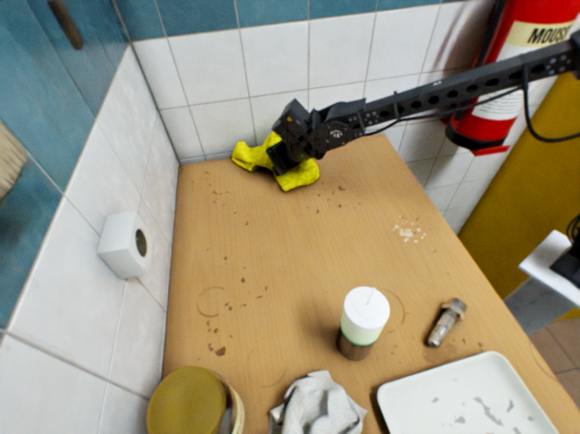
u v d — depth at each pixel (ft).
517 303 2.738
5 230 0.783
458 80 1.549
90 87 1.363
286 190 2.395
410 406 1.428
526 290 2.599
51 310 0.894
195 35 2.044
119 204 1.448
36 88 0.998
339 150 2.743
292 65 2.307
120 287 1.321
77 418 0.923
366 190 2.392
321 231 2.149
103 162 1.363
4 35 0.897
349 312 1.267
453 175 3.616
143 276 1.578
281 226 2.198
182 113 2.434
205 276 1.959
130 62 1.946
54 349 0.879
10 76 0.893
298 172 2.431
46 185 0.966
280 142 2.314
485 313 1.707
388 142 2.782
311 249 2.053
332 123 1.795
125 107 1.733
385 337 1.650
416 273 1.893
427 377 1.481
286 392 1.502
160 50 2.072
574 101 2.712
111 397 1.116
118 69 1.736
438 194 3.841
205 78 2.263
